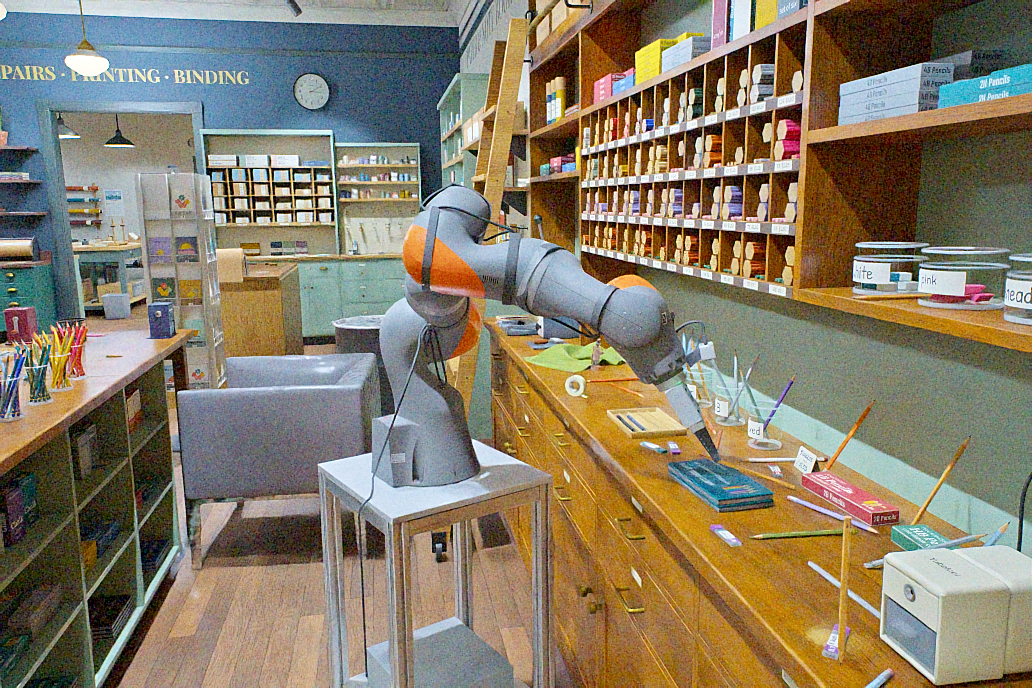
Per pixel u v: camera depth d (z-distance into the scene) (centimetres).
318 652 253.6
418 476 187.8
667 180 185.2
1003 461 115.4
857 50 124.2
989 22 114.7
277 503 379.3
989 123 95.5
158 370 296.6
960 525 124.5
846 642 93.5
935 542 114.7
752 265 146.7
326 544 203.8
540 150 347.5
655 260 195.5
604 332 140.0
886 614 92.8
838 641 88.4
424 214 148.9
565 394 213.1
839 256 129.6
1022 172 109.9
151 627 271.0
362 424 306.5
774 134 136.3
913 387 133.7
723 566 112.7
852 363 150.4
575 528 209.3
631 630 163.6
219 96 778.3
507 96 290.3
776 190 138.1
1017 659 85.7
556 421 226.2
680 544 124.6
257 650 255.5
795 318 170.1
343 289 792.8
